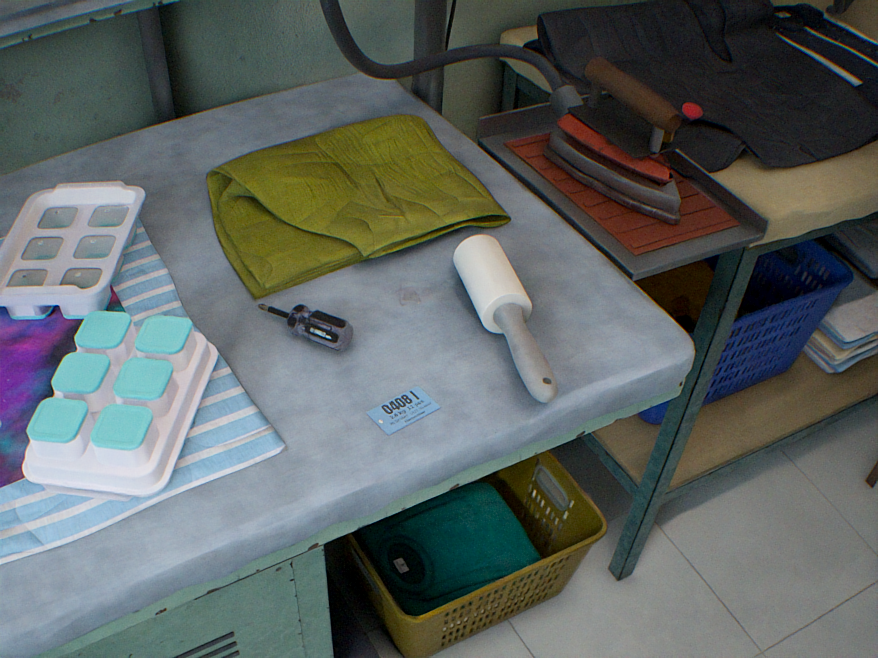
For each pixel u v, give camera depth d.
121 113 1.144
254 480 0.786
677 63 1.224
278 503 0.772
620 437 1.607
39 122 1.094
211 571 0.768
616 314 0.907
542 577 1.590
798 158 1.090
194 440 0.809
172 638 1.197
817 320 1.570
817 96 1.151
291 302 0.913
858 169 1.097
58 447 0.751
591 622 1.703
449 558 1.654
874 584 1.749
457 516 1.698
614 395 0.861
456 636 1.681
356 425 0.820
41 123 1.097
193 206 1.011
